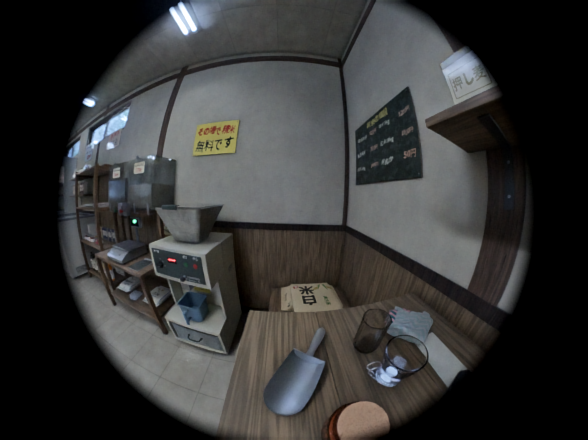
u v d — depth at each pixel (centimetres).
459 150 24.2
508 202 11.0
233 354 71.0
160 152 99.9
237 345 80.4
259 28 63.1
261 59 95.8
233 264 107.1
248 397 11.8
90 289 53.0
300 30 67.7
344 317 35.2
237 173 109.4
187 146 102.8
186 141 102.0
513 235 9.5
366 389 12.7
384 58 44.2
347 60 87.3
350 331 29.5
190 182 106.9
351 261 103.9
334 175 114.6
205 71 92.6
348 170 114.4
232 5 34.9
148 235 106.7
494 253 13.9
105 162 89.5
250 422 7.2
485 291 13.9
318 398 12.4
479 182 19.1
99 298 53.5
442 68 13.4
